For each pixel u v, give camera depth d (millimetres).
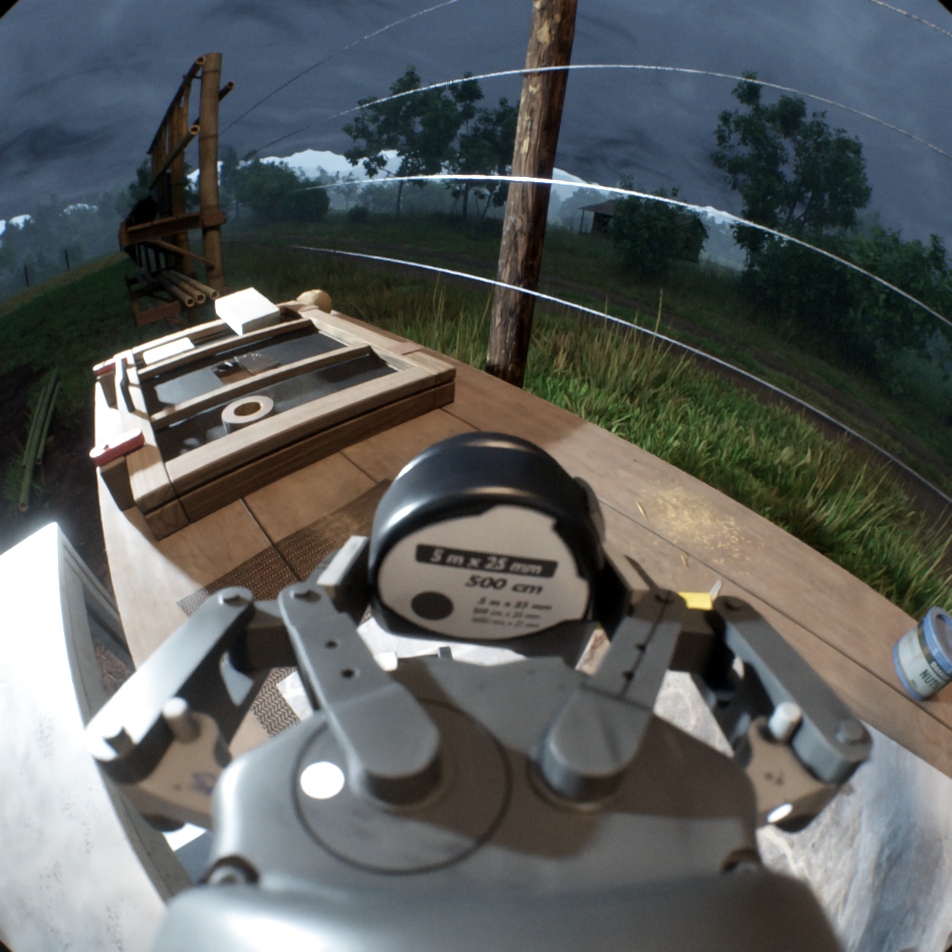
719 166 9118
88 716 145
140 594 255
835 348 5873
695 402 2869
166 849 120
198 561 295
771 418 2805
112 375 467
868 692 224
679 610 85
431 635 114
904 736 177
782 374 3965
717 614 83
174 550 299
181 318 2168
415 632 113
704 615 90
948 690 196
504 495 91
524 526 94
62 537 249
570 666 125
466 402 562
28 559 206
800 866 122
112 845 87
